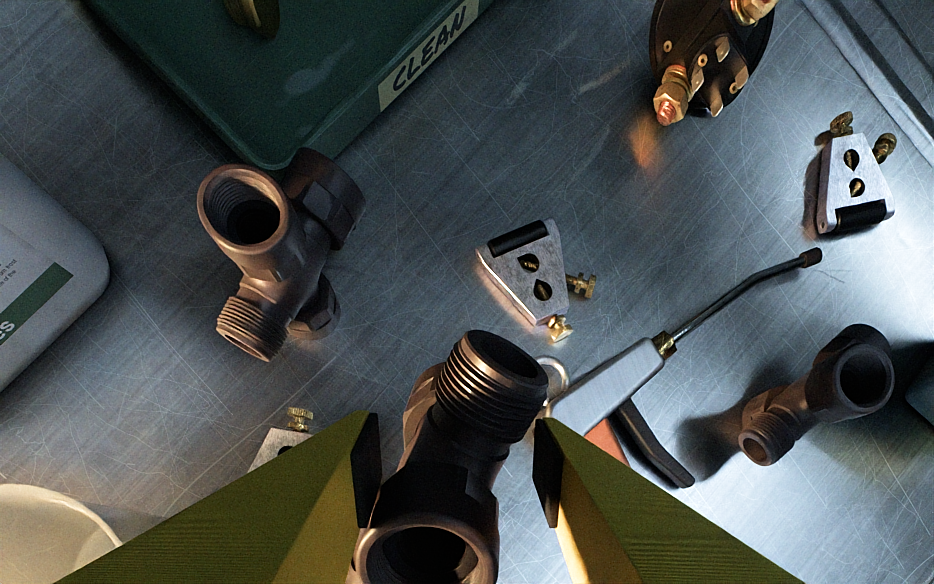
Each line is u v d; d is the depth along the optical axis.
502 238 0.308
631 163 0.330
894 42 0.357
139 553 0.067
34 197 0.229
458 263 0.315
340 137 0.287
